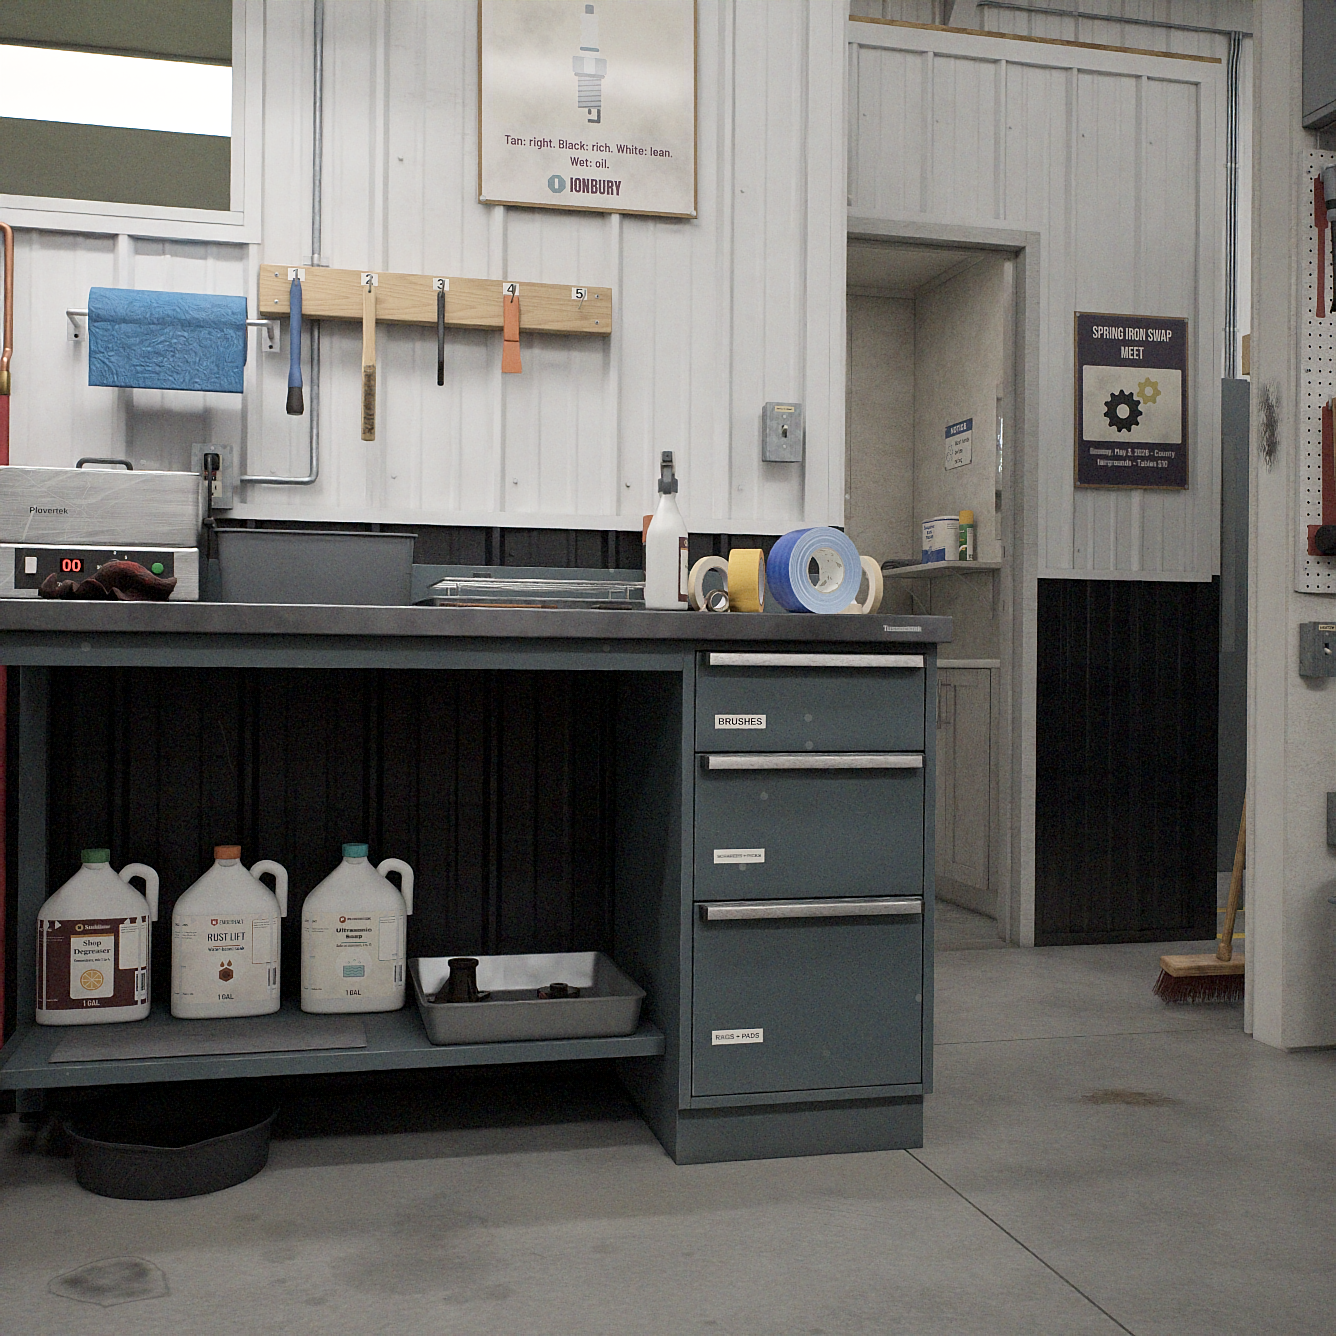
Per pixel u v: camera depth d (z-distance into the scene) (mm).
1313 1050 3174
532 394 2887
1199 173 4452
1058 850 4361
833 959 2438
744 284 2990
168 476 2390
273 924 2591
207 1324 1816
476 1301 1889
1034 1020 3420
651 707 2591
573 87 2883
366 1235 2103
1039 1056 3104
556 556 2901
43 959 2492
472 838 2863
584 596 2874
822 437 3007
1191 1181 2355
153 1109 2501
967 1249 2072
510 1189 2292
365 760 2809
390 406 2826
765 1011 2411
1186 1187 2328
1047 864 4353
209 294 2616
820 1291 1929
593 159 2892
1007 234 4288
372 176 2807
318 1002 2593
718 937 2392
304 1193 2266
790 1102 2421
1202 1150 2508
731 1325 1827
